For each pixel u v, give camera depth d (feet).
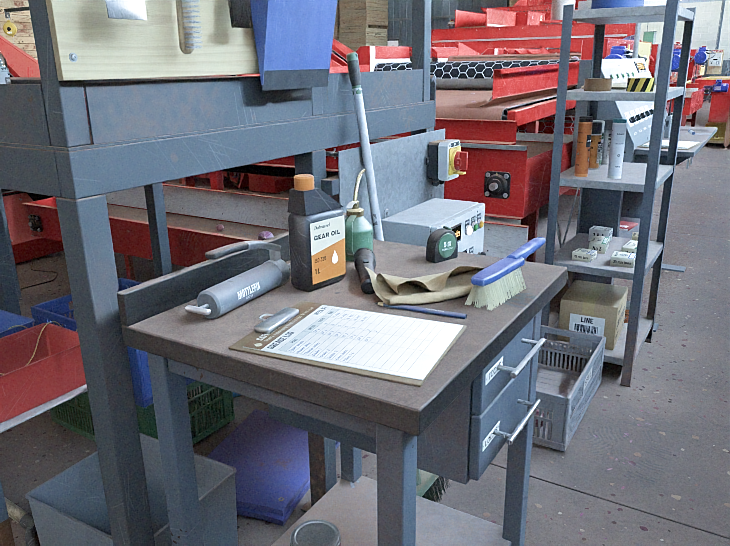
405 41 83.496
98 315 3.793
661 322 11.172
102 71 3.517
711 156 29.518
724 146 32.696
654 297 10.265
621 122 8.355
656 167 8.056
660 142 7.961
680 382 9.104
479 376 3.798
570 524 6.368
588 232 10.967
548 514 6.513
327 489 6.372
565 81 8.345
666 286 12.918
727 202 20.214
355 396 2.892
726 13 64.363
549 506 6.629
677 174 25.162
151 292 3.760
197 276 4.055
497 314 3.739
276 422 7.929
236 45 4.341
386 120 6.264
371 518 5.470
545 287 4.170
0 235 8.838
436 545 5.153
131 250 11.246
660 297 12.333
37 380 5.647
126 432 4.105
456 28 38.158
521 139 12.089
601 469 7.210
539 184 9.511
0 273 8.918
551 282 4.266
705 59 29.858
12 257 12.520
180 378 3.858
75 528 5.116
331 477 6.403
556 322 10.235
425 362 3.120
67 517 5.099
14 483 7.145
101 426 4.059
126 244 11.274
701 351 10.048
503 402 4.222
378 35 80.550
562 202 20.619
